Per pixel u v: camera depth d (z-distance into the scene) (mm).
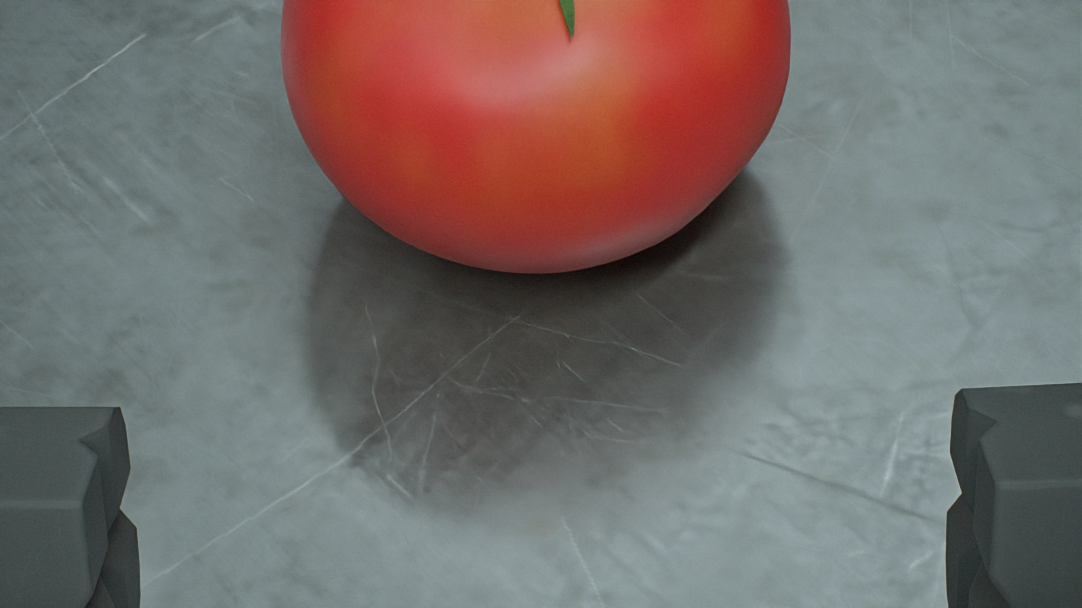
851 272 319
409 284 321
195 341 317
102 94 342
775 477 301
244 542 299
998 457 164
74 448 168
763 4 297
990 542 162
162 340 317
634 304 317
